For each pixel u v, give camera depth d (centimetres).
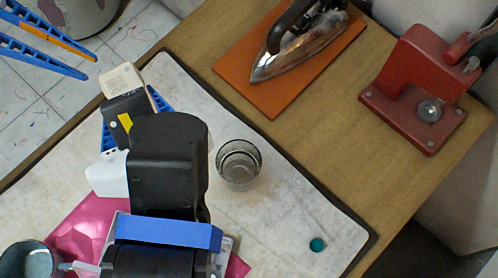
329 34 97.0
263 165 92.0
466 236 151.8
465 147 94.8
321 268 86.3
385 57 100.6
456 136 95.5
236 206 89.6
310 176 91.8
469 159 120.2
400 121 94.1
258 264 86.5
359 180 92.8
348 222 88.8
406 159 94.1
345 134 95.6
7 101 184.1
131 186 35.9
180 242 35.6
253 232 88.2
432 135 93.2
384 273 165.7
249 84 97.4
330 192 92.1
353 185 92.5
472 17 87.2
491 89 97.0
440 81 80.4
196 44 101.4
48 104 183.8
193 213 37.0
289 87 97.2
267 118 96.5
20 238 87.7
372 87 96.2
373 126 96.1
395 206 91.3
